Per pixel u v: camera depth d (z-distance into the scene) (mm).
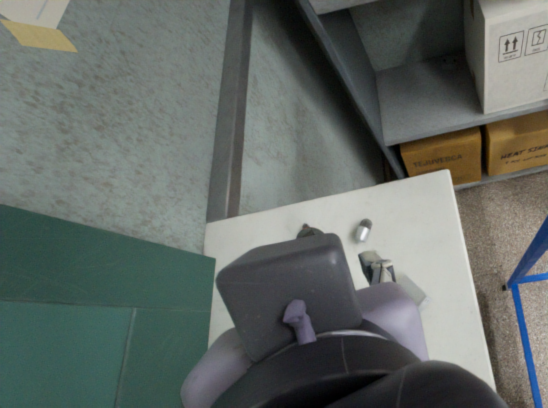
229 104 409
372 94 868
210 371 53
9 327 176
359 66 777
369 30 856
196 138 365
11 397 171
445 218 320
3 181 200
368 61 913
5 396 169
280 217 341
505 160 1159
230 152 380
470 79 929
